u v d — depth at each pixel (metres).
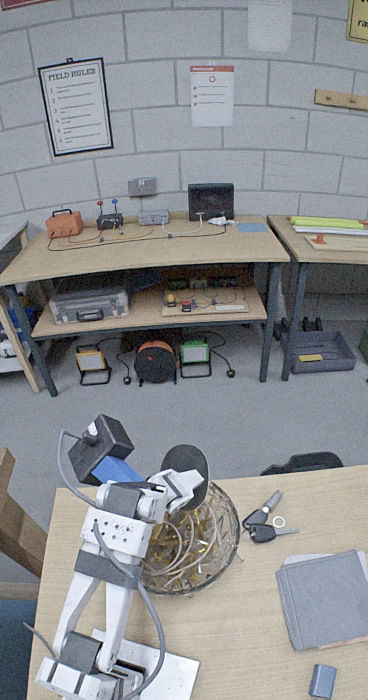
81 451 0.357
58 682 0.205
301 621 0.456
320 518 0.585
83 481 0.348
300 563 0.518
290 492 0.624
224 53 1.163
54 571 0.519
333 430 1.688
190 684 0.396
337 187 1.678
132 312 1.650
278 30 1.085
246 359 2.072
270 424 1.722
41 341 2.260
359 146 1.500
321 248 1.413
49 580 0.508
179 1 0.981
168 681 0.398
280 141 1.488
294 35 1.103
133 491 0.286
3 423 1.744
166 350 1.770
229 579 0.517
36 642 0.437
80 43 1.067
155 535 0.527
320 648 0.428
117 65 1.164
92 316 1.594
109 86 1.231
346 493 0.617
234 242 1.465
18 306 1.431
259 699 0.391
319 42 1.122
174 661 0.417
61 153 1.427
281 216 1.772
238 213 1.780
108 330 1.598
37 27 0.983
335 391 1.879
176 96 1.301
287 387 1.903
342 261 1.372
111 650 0.231
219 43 1.129
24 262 1.421
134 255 1.383
